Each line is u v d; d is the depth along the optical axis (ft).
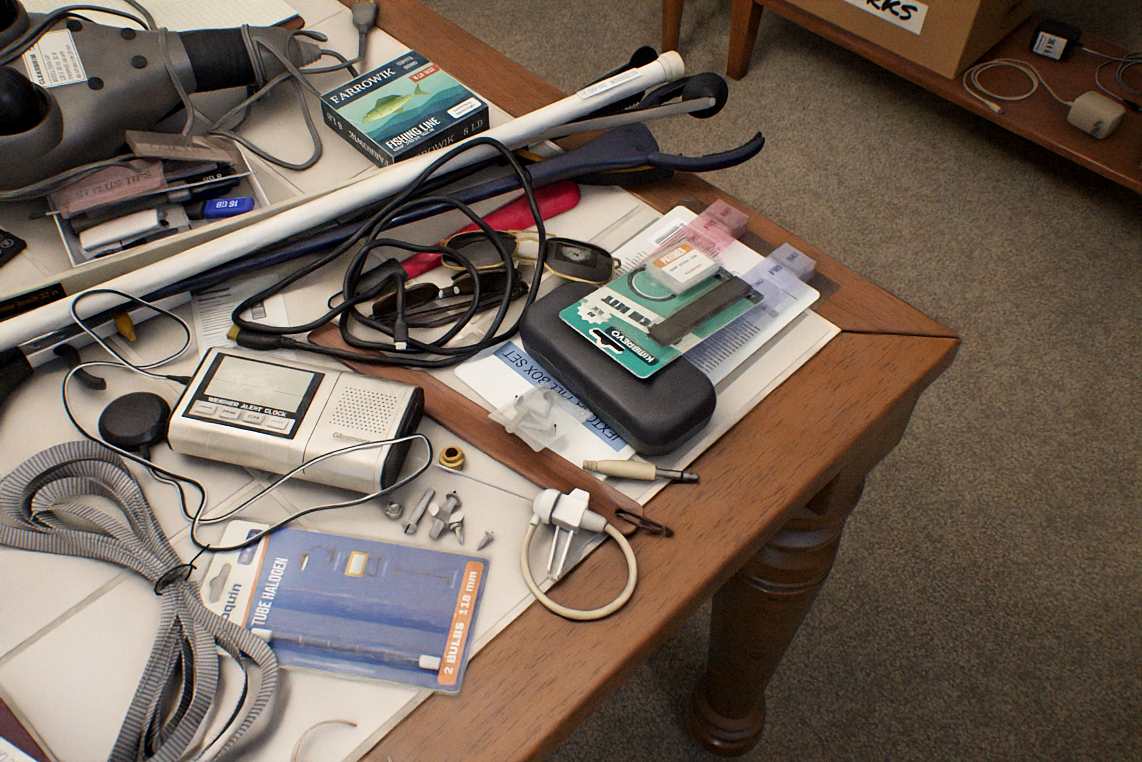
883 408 2.776
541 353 2.772
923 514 5.510
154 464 2.632
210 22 3.701
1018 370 6.062
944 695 4.953
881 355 2.877
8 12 3.236
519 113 3.471
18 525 2.569
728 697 4.361
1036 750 4.812
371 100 3.351
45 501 2.557
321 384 2.658
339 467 2.536
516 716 2.291
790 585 3.549
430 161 3.061
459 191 3.087
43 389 2.807
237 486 2.631
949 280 6.473
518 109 3.483
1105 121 6.123
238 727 2.280
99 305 2.783
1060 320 6.280
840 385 2.817
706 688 4.523
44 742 2.268
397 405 2.619
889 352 2.883
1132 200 6.862
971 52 6.503
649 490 2.628
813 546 3.398
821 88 7.548
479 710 2.299
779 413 2.763
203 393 2.636
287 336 2.907
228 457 2.599
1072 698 4.955
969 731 4.851
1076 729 4.872
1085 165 6.143
